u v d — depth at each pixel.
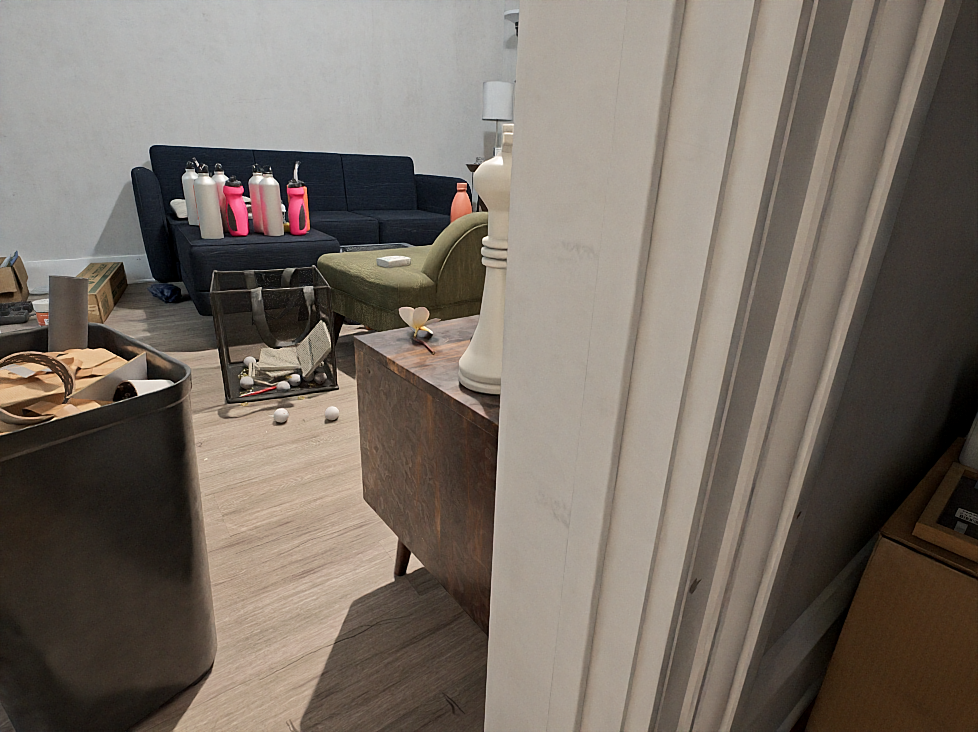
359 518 1.191
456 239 1.847
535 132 0.371
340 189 3.525
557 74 0.346
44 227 2.902
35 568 0.572
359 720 0.762
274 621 0.919
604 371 0.351
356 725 0.755
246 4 3.162
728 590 0.407
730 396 0.316
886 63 0.276
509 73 4.322
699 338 0.309
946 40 0.287
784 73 0.248
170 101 3.077
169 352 2.130
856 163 0.293
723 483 0.351
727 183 0.278
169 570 0.704
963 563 0.565
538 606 0.483
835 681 0.685
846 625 0.660
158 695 0.747
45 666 0.613
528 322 0.417
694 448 0.326
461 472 0.684
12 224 2.818
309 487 1.295
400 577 1.027
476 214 1.903
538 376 0.420
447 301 1.899
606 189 0.322
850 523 0.739
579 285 0.367
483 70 4.275
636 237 0.311
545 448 0.431
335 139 3.720
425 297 1.828
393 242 3.198
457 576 0.751
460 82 4.181
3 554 0.545
